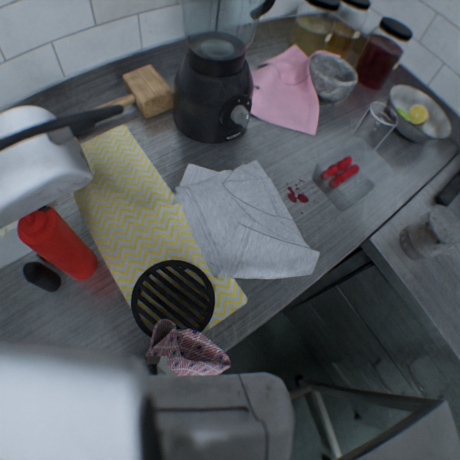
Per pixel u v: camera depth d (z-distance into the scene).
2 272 0.414
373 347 0.716
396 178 0.604
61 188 0.183
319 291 0.892
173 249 0.467
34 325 0.390
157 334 0.280
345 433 1.142
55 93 0.530
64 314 0.405
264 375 0.178
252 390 0.162
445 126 0.642
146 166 0.528
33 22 0.405
